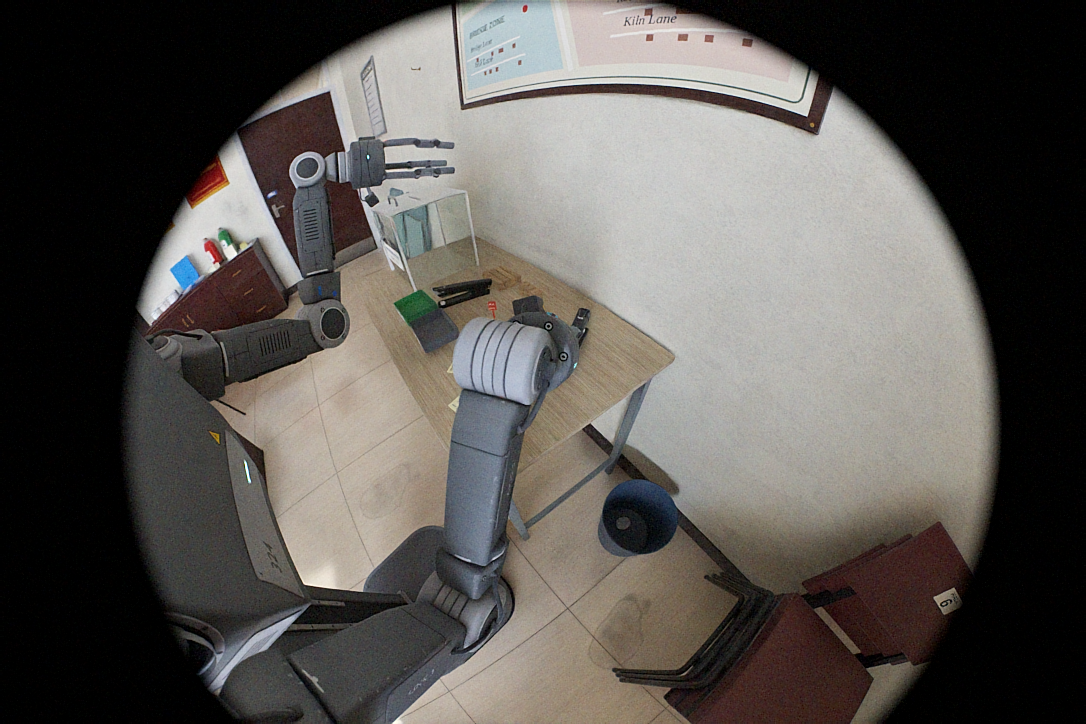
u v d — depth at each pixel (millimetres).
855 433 403
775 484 648
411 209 647
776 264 384
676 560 1105
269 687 78
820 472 512
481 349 219
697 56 202
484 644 839
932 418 250
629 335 740
